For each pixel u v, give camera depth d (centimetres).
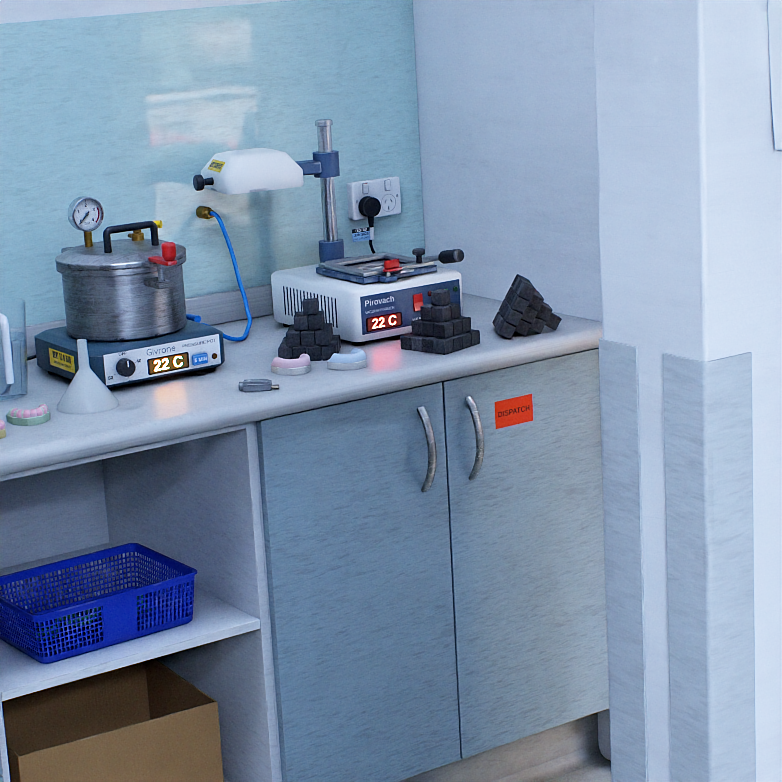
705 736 151.0
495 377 343.2
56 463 295.7
